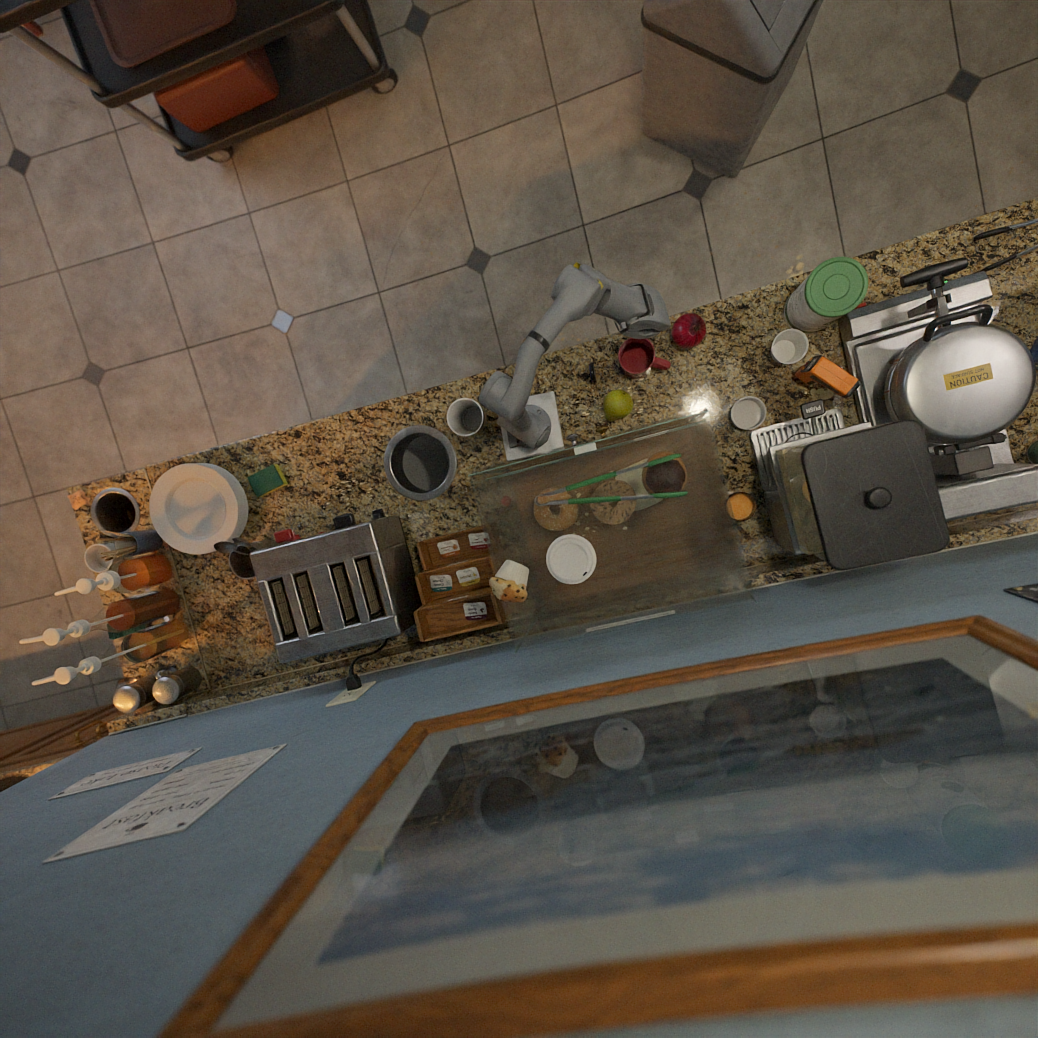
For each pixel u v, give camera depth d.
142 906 0.834
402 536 1.732
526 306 2.582
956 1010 0.431
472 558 1.700
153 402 2.843
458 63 2.543
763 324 1.602
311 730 1.354
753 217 2.438
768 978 0.444
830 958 0.440
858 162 2.378
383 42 2.576
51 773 1.614
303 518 1.818
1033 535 1.456
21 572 2.999
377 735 1.206
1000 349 1.334
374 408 1.761
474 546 1.726
